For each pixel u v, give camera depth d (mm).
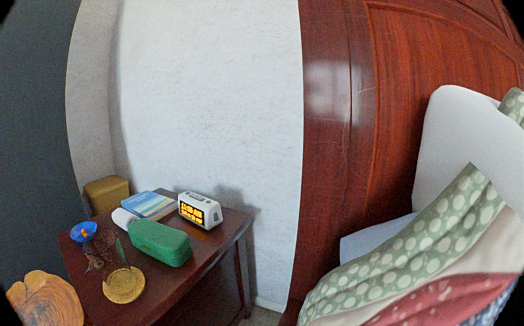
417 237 108
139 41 699
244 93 524
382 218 296
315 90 284
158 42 637
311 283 375
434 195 143
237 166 592
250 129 542
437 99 151
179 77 619
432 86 202
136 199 522
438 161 143
